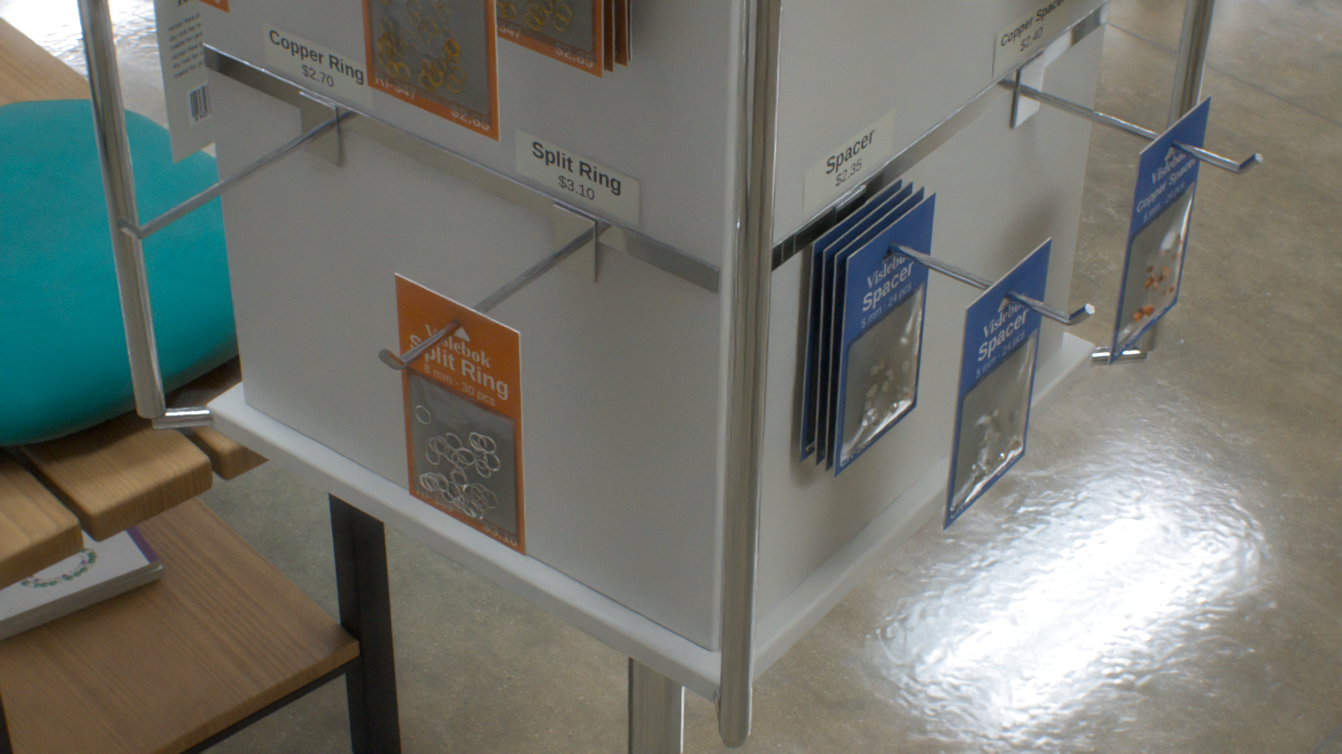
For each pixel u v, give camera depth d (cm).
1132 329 110.9
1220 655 210.4
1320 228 265.0
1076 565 219.6
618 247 97.8
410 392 98.7
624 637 108.4
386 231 107.1
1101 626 213.1
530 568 111.4
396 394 112.5
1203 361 245.0
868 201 101.6
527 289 102.9
